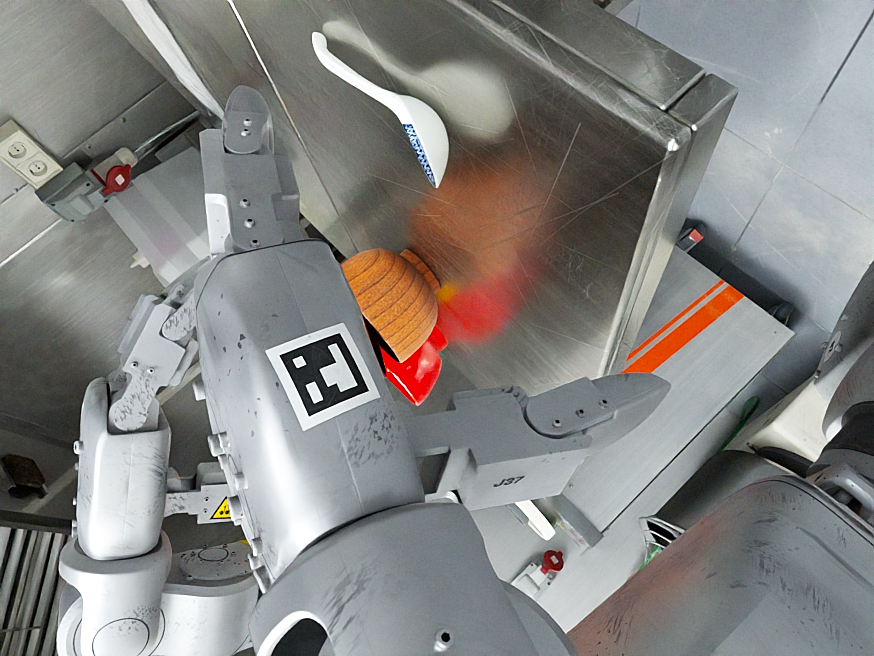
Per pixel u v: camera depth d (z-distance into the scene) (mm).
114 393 318
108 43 1552
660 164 236
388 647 114
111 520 302
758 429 1578
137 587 318
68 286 1957
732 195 1488
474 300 595
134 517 307
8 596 1846
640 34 245
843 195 1240
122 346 343
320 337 148
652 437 1437
